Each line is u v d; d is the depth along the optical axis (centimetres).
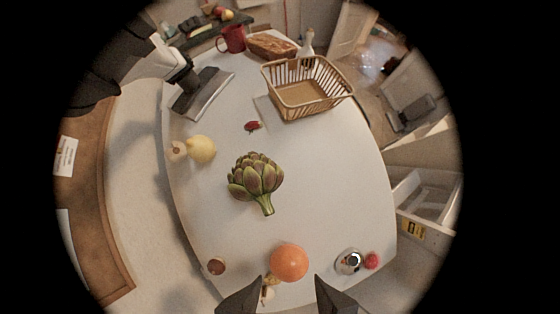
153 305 10.4
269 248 23.7
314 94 24.0
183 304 16.9
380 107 93.5
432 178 18.1
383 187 20.4
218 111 27.5
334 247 21.5
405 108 63.1
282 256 17.4
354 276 19.6
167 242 25.3
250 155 19.1
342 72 103.4
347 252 19.7
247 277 23.8
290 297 21.8
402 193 27.8
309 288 21.3
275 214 24.1
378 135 93.9
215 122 27.4
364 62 97.3
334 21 58.9
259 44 21.7
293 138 24.5
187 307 17.1
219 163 26.4
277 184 17.7
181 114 27.5
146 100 30.3
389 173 47.8
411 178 27.2
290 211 23.7
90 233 6.7
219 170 26.3
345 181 22.3
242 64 28.0
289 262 16.1
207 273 25.4
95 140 10.9
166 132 30.0
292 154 24.3
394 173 43.5
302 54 19.4
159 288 14.8
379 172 20.8
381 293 13.1
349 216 21.6
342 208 22.0
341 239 21.4
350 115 22.7
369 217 20.6
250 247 24.3
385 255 18.3
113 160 16.4
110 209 13.2
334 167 22.9
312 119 24.1
